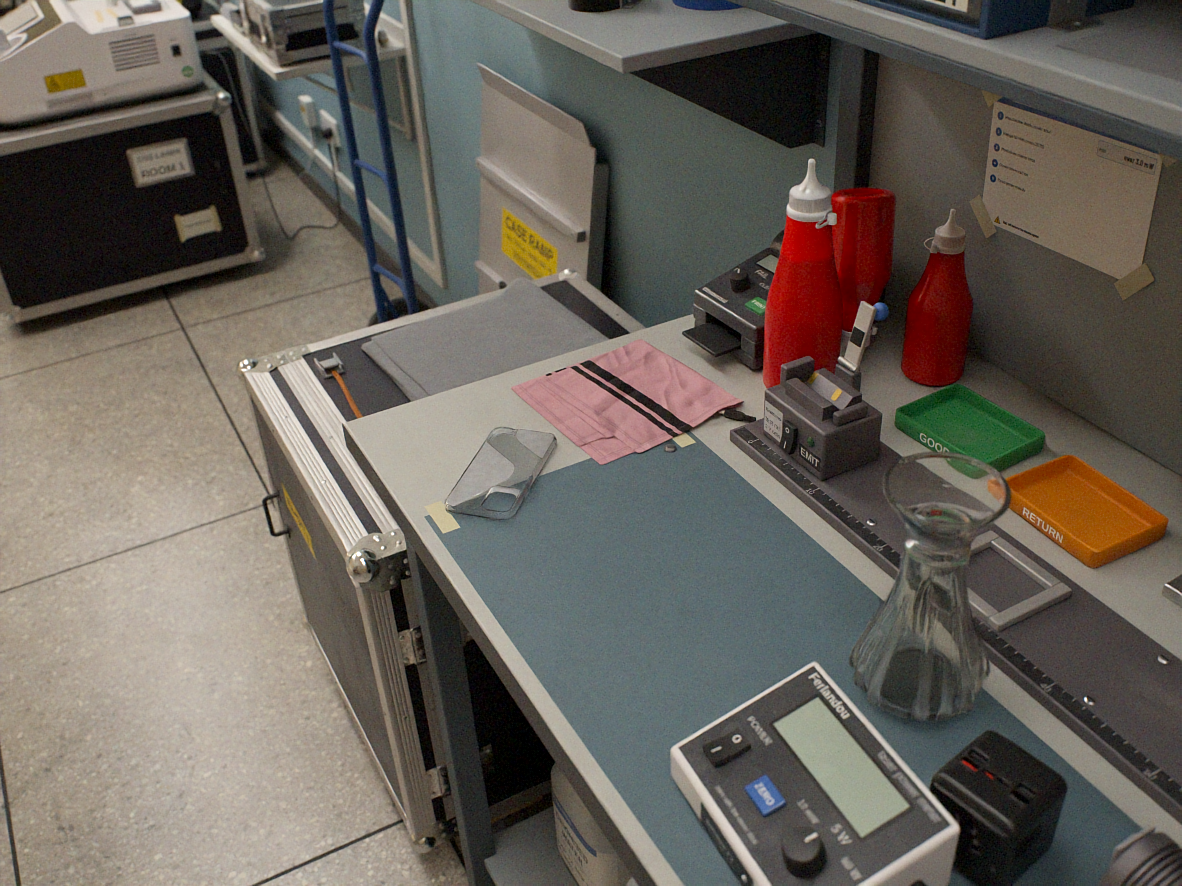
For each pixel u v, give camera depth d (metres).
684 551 1.076
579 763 0.877
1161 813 0.810
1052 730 0.878
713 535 1.093
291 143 4.379
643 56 1.306
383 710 1.640
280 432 1.722
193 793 1.998
